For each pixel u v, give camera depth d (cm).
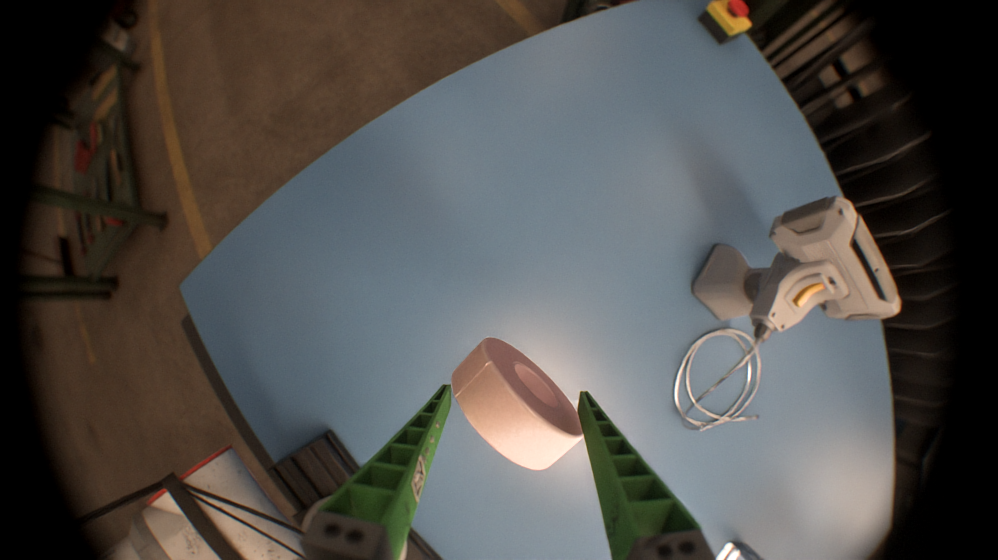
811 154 45.3
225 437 125.0
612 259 44.1
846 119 54.3
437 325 43.5
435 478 43.6
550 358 43.9
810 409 45.4
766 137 44.9
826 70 134.2
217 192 124.7
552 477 44.0
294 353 43.0
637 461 10.5
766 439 45.1
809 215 22.1
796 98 74.8
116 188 102.9
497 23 127.9
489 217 43.6
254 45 124.5
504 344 18.7
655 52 44.3
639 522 8.2
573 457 44.1
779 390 45.1
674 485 44.6
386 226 43.3
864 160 48.4
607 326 44.1
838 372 45.6
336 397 43.2
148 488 16.0
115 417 122.2
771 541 45.5
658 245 44.3
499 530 43.8
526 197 43.8
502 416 13.8
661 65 44.3
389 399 43.4
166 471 123.6
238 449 125.3
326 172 43.0
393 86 126.8
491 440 13.9
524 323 43.8
